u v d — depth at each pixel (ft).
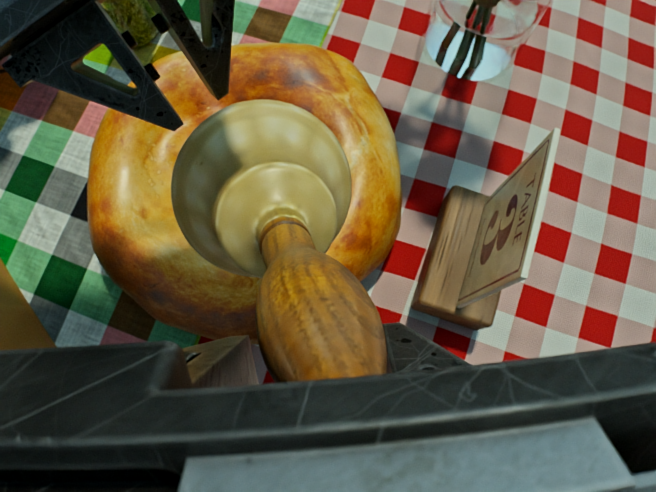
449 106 1.211
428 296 0.980
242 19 1.261
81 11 0.412
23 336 0.931
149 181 1.025
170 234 0.967
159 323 1.053
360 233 0.953
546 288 1.097
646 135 1.202
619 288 1.096
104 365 0.177
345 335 0.266
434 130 1.193
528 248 0.660
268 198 0.530
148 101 0.470
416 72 1.235
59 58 0.420
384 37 1.260
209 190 0.604
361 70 1.232
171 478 0.165
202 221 0.644
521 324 1.074
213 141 0.641
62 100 1.189
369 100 1.072
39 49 0.410
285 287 0.310
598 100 1.230
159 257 0.939
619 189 1.164
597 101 1.229
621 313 1.079
